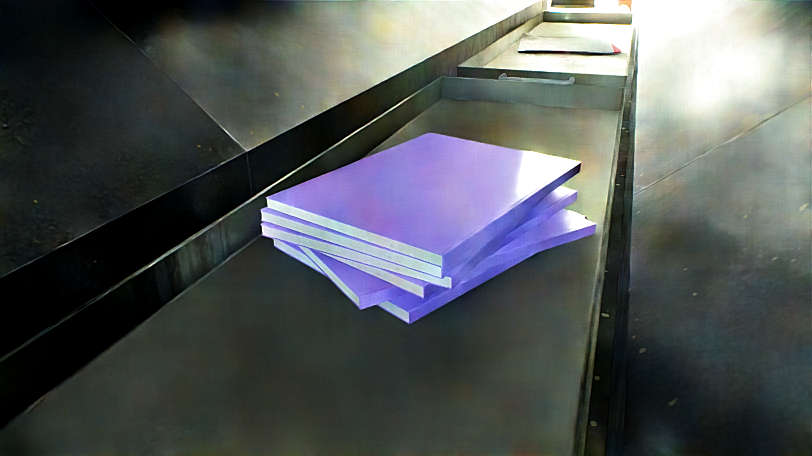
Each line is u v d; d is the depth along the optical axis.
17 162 0.379
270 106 0.600
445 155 0.569
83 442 0.315
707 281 0.270
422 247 0.394
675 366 0.233
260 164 0.555
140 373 0.366
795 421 0.175
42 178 0.384
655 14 1.339
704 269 0.280
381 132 0.790
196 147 0.493
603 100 0.947
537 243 0.483
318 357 0.379
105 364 0.374
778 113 0.380
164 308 0.432
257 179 0.553
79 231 0.376
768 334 0.214
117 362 0.376
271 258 0.501
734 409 0.195
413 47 0.969
